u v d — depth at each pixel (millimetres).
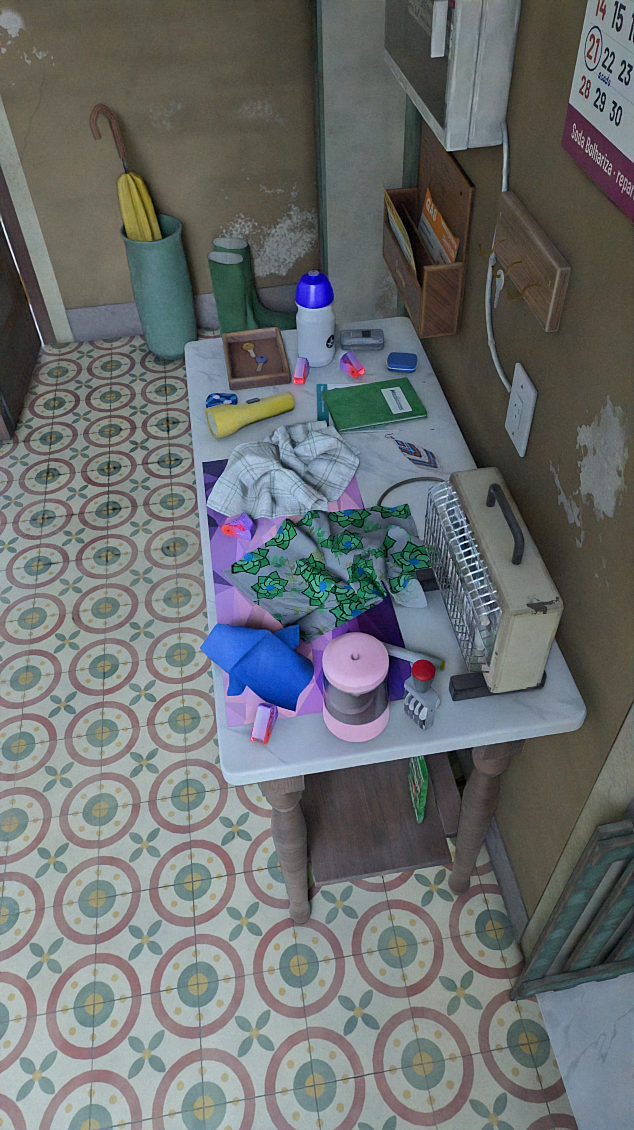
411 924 1627
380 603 1165
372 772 1638
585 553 1010
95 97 2546
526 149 1019
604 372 892
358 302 2982
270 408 1445
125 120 2606
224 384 1549
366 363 1580
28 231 2814
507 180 1088
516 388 1147
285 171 2800
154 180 2754
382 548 1232
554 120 931
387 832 1551
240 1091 1447
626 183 771
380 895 1667
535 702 1044
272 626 1143
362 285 2935
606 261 854
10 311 2834
